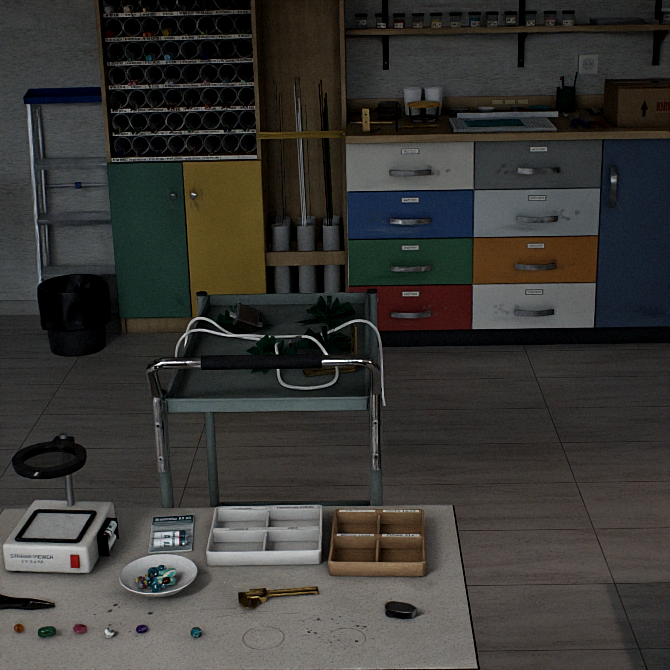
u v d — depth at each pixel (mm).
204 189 5009
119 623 1631
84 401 4518
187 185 5005
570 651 2896
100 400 4524
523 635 2968
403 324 4915
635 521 3517
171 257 5107
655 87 4889
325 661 1536
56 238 5453
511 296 4867
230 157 4983
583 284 4845
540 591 3162
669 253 4795
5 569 1775
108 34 4806
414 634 1590
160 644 1581
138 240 5086
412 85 5199
